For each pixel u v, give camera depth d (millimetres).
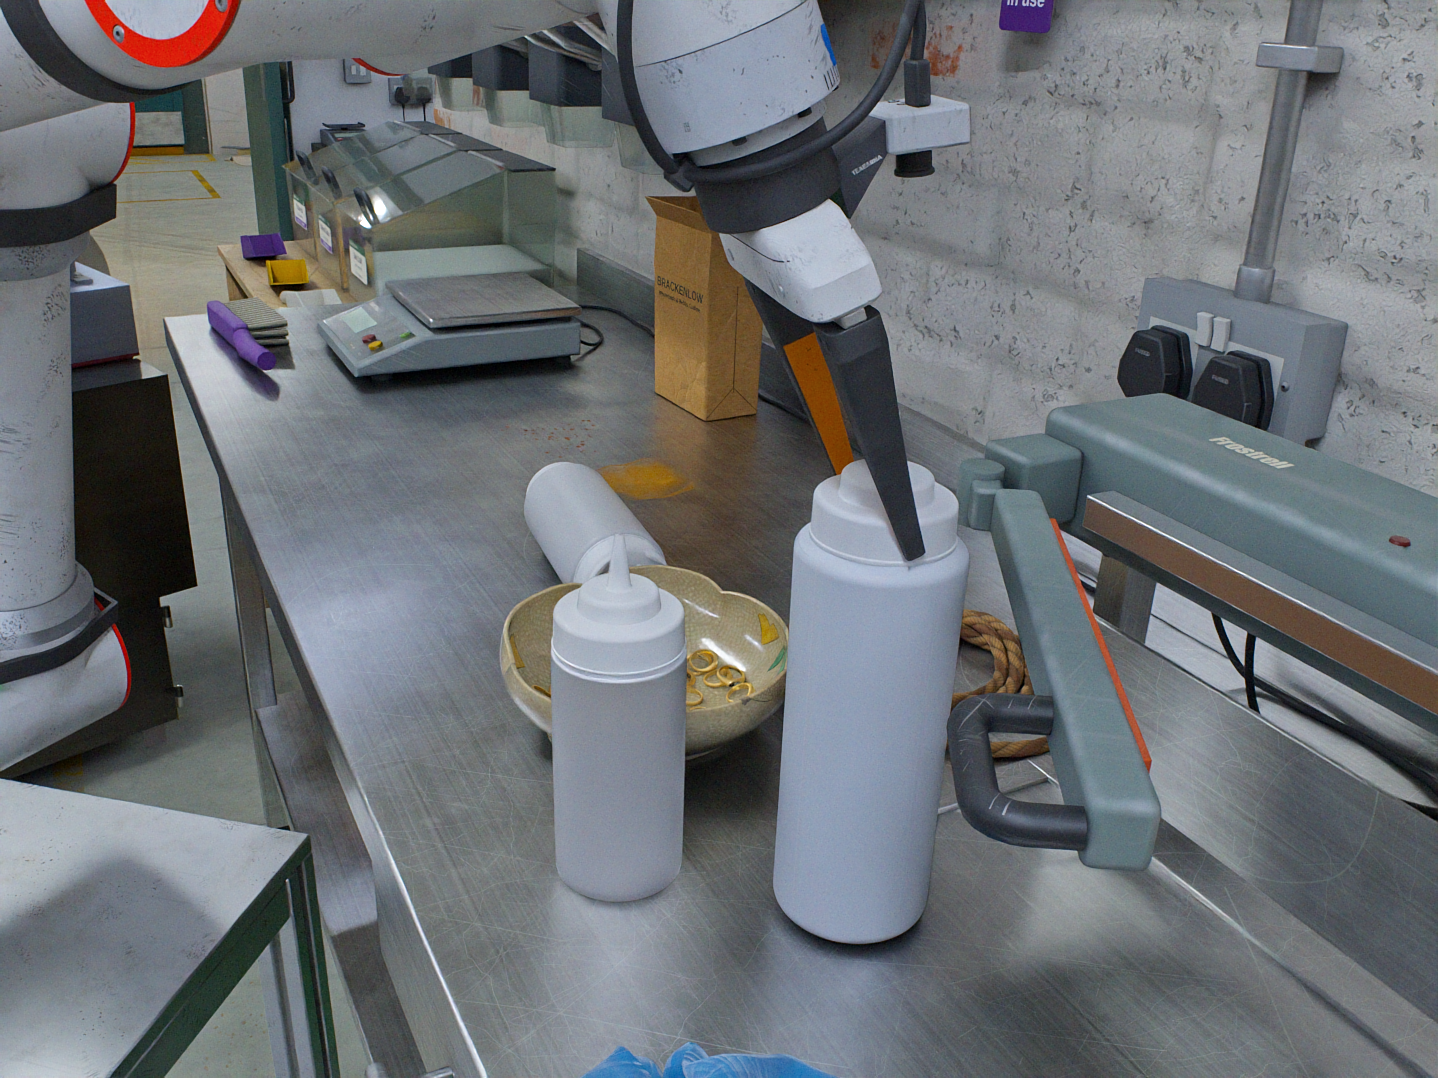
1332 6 814
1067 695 461
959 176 1193
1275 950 649
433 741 811
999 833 407
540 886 684
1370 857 581
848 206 515
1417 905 562
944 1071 575
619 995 612
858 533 565
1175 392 906
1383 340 818
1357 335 834
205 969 889
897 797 610
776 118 464
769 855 716
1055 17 1044
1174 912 681
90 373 2024
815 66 467
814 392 596
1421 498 594
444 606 985
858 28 1292
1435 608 513
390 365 1512
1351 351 840
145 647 2199
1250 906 681
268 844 1009
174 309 5387
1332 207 841
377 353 1513
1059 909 681
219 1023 1733
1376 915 582
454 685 876
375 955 1497
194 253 6471
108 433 1993
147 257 6351
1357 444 849
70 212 750
